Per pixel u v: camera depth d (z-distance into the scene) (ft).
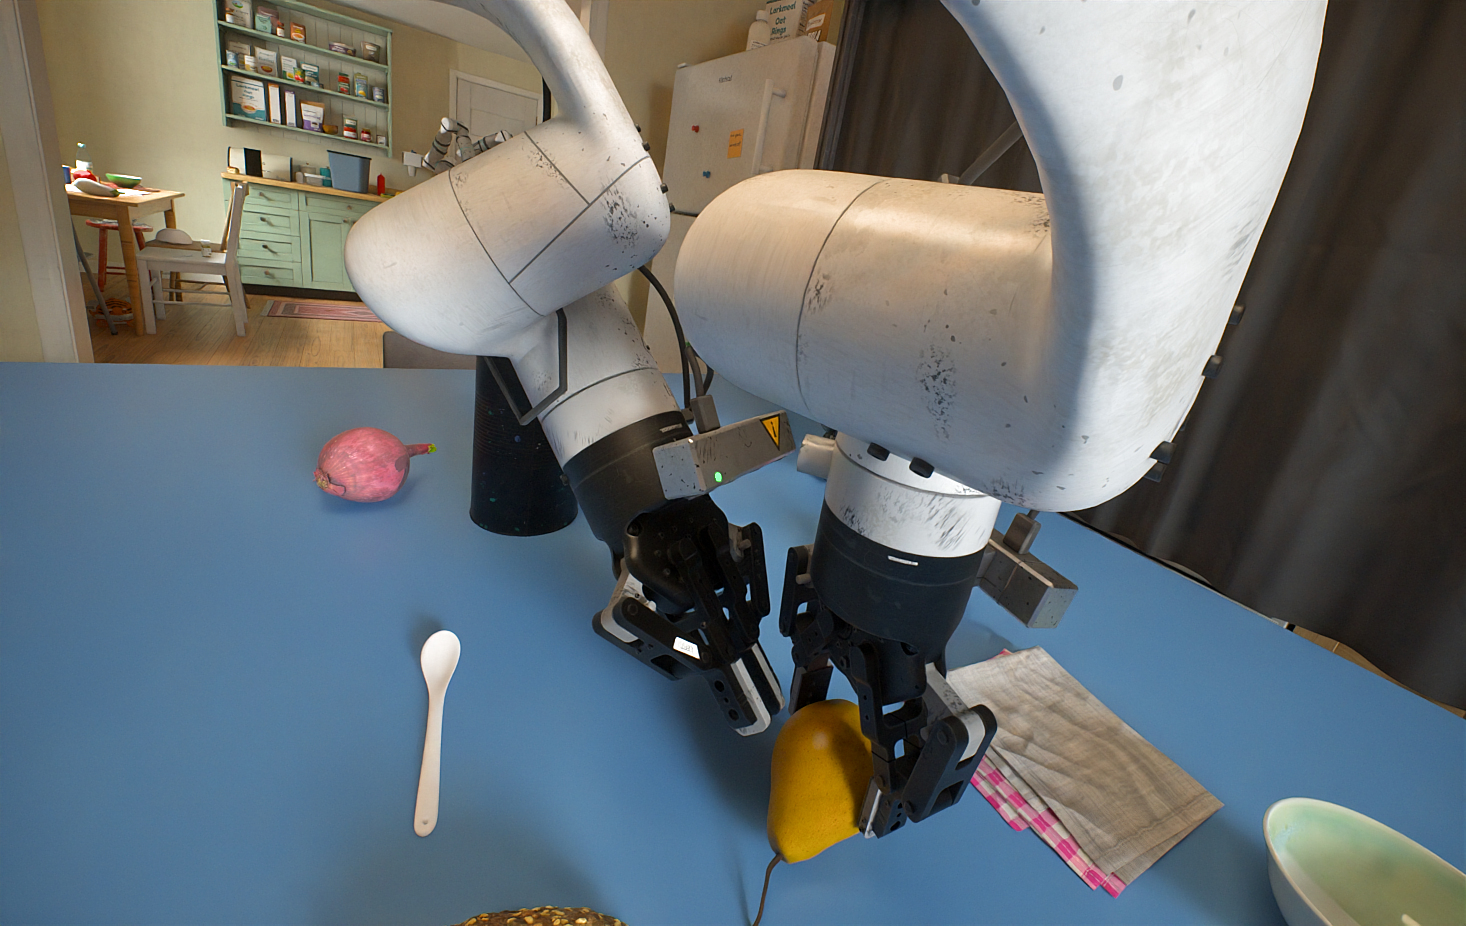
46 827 0.835
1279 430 2.100
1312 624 2.058
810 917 0.900
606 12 6.932
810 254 0.473
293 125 15.071
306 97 15.529
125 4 13.333
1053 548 2.340
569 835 0.952
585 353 1.005
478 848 0.910
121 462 1.747
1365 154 1.930
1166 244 0.242
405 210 0.784
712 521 1.123
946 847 1.049
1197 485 2.335
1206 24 0.203
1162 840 1.125
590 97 0.758
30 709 0.992
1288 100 0.240
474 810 0.963
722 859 0.959
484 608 1.425
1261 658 1.836
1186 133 0.218
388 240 0.772
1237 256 0.280
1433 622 1.785
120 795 0.891
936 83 3.328
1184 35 0.203
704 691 1.297
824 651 1.046
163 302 10.998
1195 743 1.418
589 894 0.876
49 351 5.373
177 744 0.980
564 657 1.320
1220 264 0.269
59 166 5.270
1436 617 1.780
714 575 1.057
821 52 4.883
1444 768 1.493
